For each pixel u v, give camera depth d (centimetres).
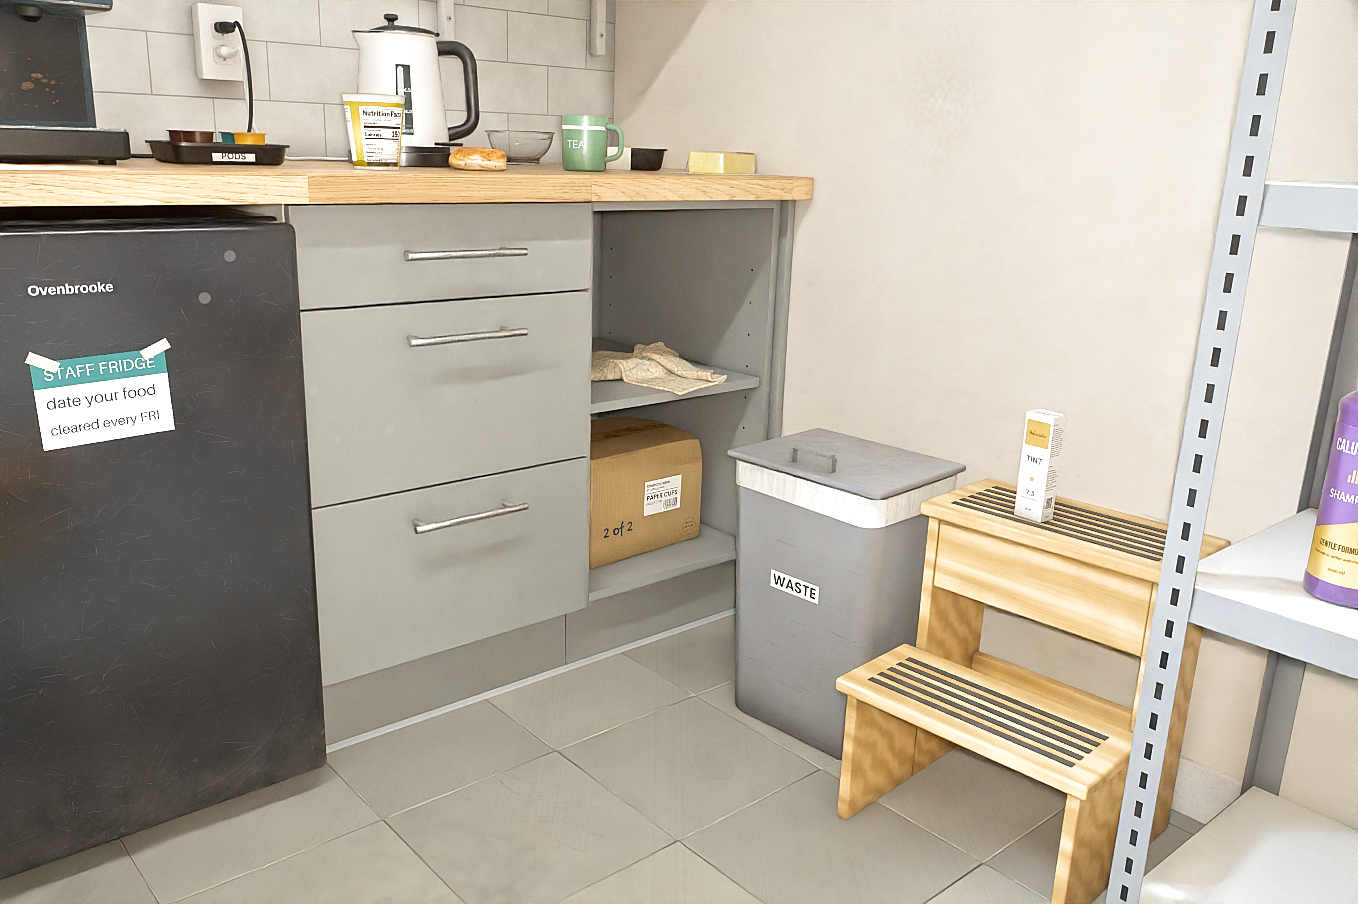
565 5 232.1
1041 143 170.2
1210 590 117.5
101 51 177.9
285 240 143.0
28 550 131.3
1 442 126.8
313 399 154.8
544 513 186.6
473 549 178.7
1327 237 142.2
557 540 189.8
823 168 203.7
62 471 131.8
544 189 167.2
